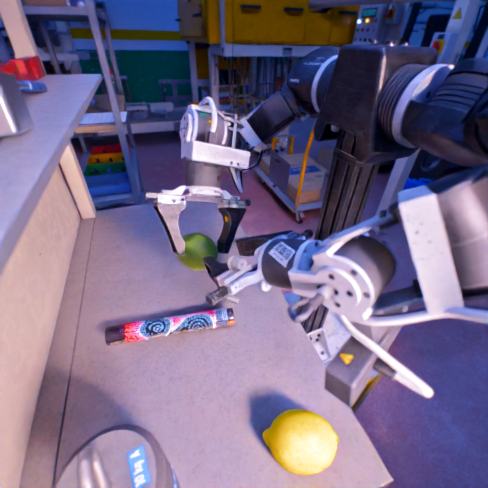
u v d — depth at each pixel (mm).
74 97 426
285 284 274
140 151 3493
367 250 222
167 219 390
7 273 430
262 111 559
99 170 1710
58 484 255
